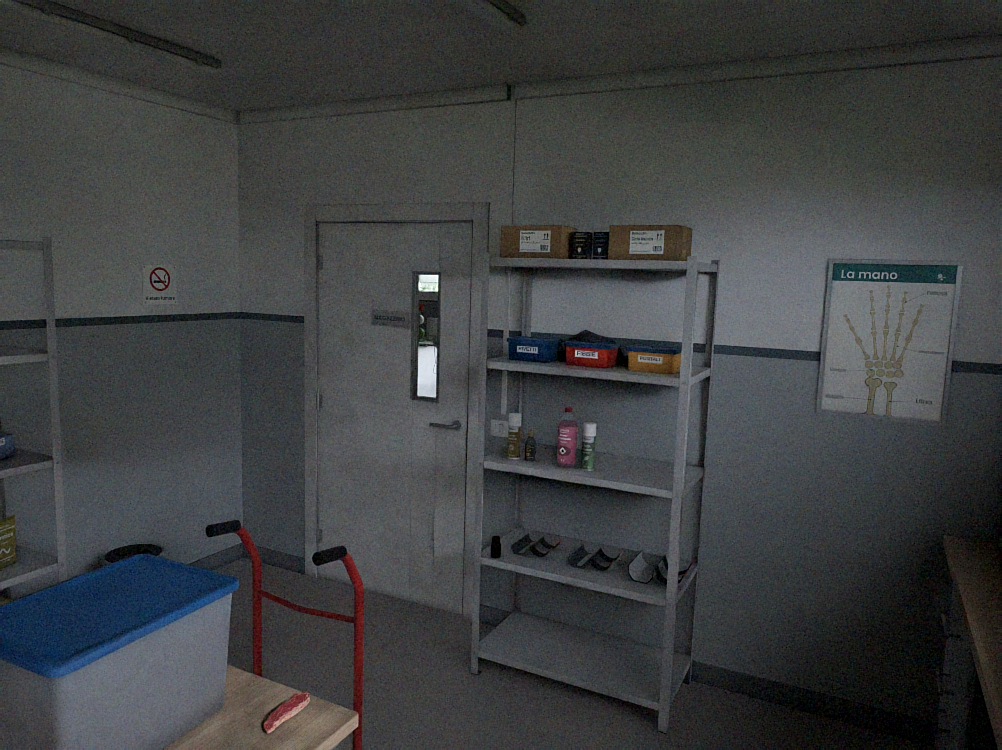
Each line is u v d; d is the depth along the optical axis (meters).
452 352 3.737
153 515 3.966
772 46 2.765
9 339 3.224
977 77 2.623
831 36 2.634
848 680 3.022
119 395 3.724
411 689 3.180
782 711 3.104
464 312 3.682
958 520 2.786
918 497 2.840
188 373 4.092
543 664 3.192
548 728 2.936
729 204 3.052
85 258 3.503
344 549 1.755
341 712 1.535
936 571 2.836
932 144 2.705
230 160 4.228
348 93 3.703
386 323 3.903
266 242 4.237
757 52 2.842
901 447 2.849
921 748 2.883
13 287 3.221
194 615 1.426
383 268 3.880
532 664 3.189
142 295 3.793
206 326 4.175
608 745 2.840
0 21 2.758
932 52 2.644
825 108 2.854
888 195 2.786
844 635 3.012
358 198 3.910
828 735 2.948
